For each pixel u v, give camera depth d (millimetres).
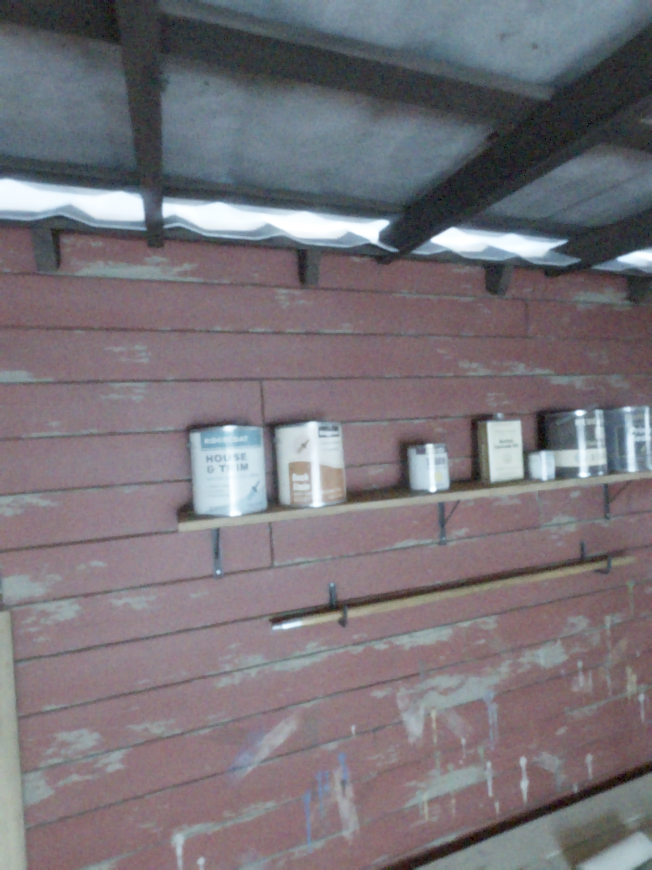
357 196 1168
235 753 1232
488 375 1525
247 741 1243
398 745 1388
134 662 1156
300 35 613
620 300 1720
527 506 1562
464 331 1494
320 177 1074
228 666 1231
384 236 1322
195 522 1001
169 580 1187
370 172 1040
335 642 1330
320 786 1306
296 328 1311
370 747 1358
